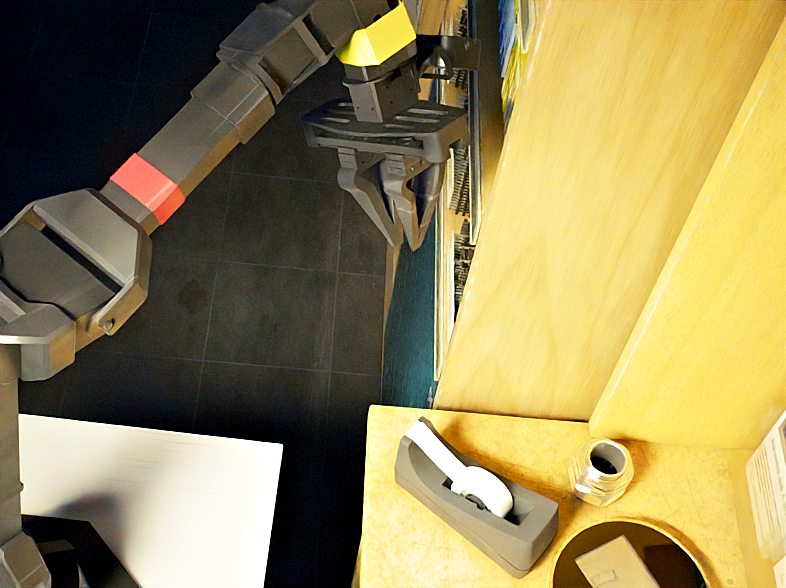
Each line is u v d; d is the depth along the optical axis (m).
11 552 0.915
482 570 1.072
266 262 2.236
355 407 2.069
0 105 2.395
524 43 0.857
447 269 1.247
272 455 1.204
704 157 0.906
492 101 1.094
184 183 0.813
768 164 0.855
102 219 0.794
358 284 2.231
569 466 1.136
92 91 2.449
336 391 2.084
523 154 0.908
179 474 1.178
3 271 0.771
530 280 1.034
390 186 0.908
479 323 1.087
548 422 1.175
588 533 1.082
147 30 2.578
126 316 0.793
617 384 1.093
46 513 1.137
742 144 0.840
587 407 1.198
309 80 2.545
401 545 1.077
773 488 1.096
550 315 1.074
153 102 2.451
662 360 1.060
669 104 0.863
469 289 1.047
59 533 1.117
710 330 1.021
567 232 0.981
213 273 2.206
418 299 1.492
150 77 2.493
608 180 0.929
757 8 0.791
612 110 0.869
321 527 1.925
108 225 0.792
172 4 2.638
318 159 2.411
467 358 1.133
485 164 1.044
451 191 1.279
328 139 0.946
